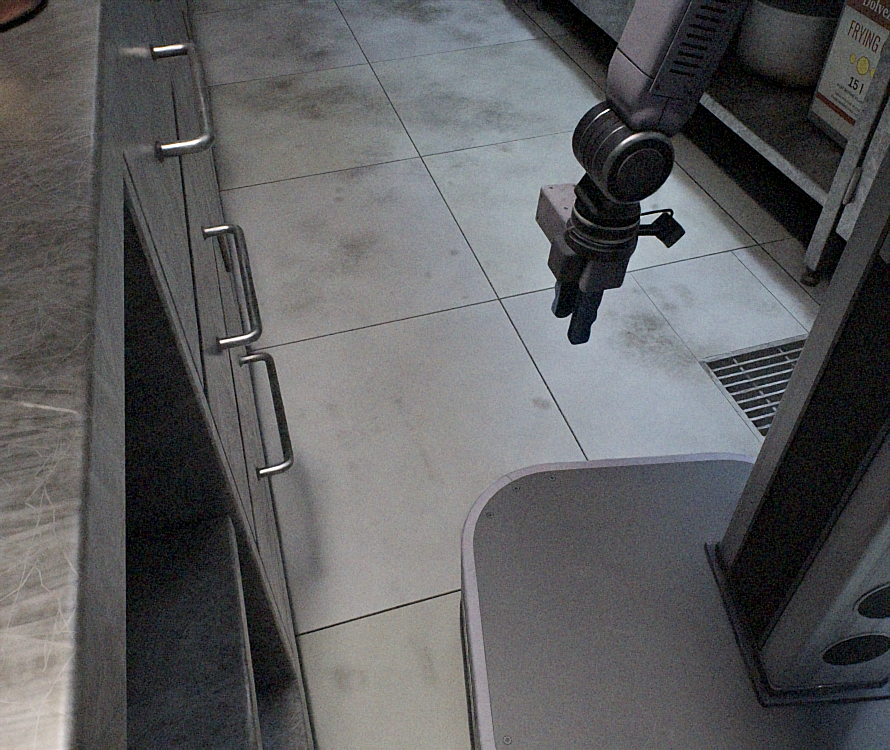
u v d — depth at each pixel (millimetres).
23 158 333
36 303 262
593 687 757
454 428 1339
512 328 1519
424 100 2220
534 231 1749
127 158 442
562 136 2053
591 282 742
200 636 548
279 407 981
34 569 189
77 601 184
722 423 1333
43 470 211
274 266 1680
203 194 1089
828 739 717
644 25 603
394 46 2494
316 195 1877
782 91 1773
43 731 162
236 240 886
